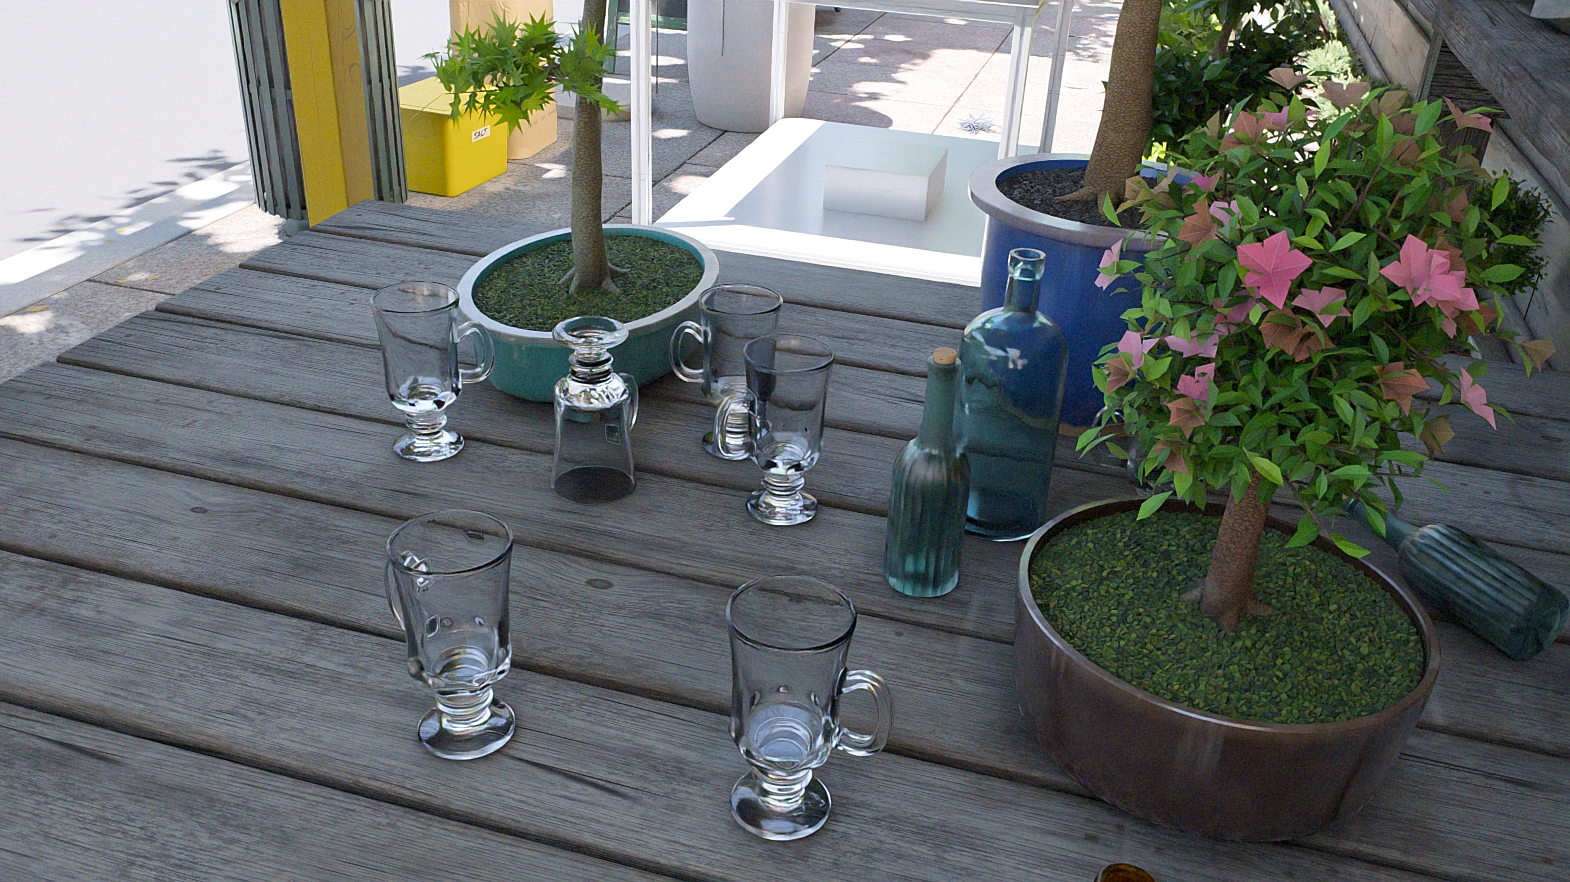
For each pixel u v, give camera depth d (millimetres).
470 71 1111
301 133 2378
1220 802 759
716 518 1107
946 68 6415
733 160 3995
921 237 3437
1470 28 1341
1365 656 801
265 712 865
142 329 1395
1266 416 636
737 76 5031
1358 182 644
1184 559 887
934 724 884
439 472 1155
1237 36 1876
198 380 1294
